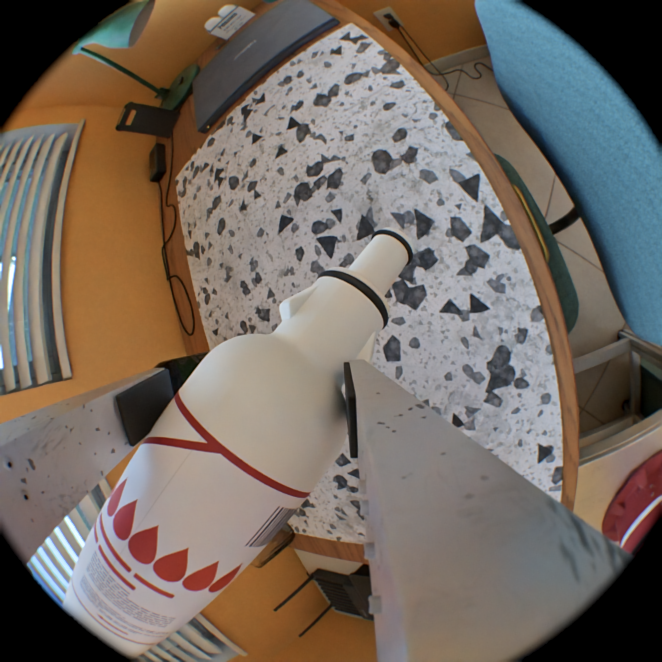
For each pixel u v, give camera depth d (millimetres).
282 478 74
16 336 297
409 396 57
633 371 467
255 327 406
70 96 303
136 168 564
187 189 475
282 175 343
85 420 54
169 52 399
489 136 737
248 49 323
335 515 379
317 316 99
